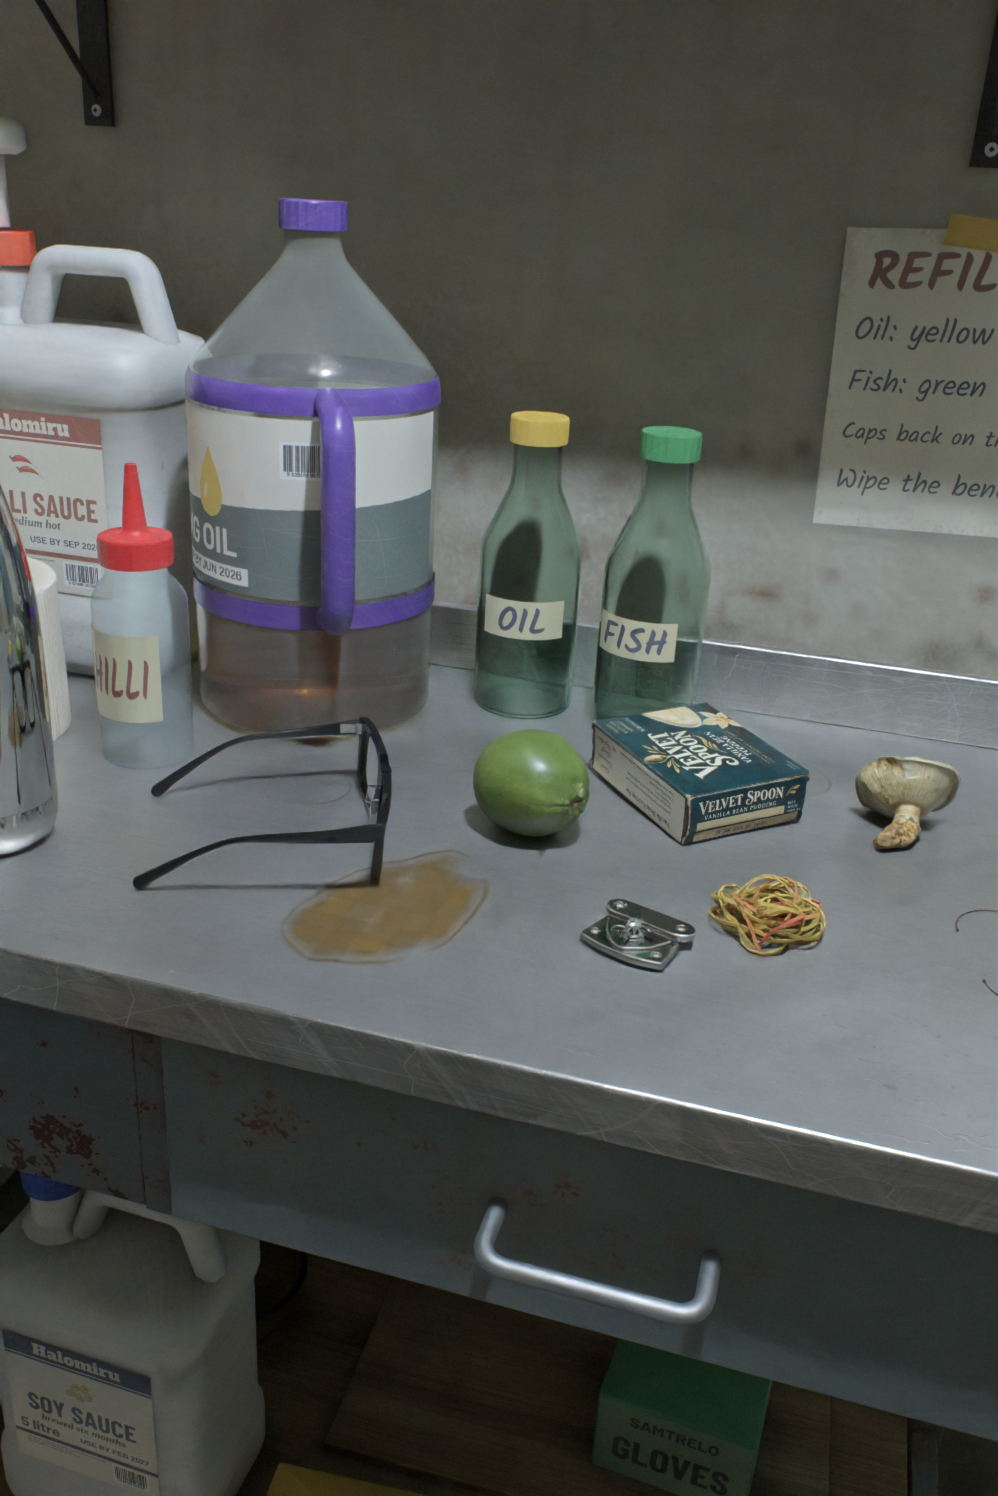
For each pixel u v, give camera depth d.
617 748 0.788
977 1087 0.550
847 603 0.904
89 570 0.896
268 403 0.758
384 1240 0.628
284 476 0.774
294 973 0.603
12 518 0.642
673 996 0.601
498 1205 0.592
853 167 0.800
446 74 0.847
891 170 0.795
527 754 0.712
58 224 0.965
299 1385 1.092
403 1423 1.054
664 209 0.840
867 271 0.816
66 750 0.818
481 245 0.882
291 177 0.902
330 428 0.719
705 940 0.648
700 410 0.882
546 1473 1.019
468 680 0.971
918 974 0.629
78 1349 0.886
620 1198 0.576
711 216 0.834
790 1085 0.545
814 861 0.732
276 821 0.743
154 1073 0.641
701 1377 1.015
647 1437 0.994
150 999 0.593
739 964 0.629
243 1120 0.625
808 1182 0.527
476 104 0.849
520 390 0.912
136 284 0.857
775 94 0.797
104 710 0.786
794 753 0.874
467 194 0.872
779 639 0.927
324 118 0.880
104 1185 0.683
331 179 0.894
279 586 0.803
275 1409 1.070
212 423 0.781
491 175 0.863
